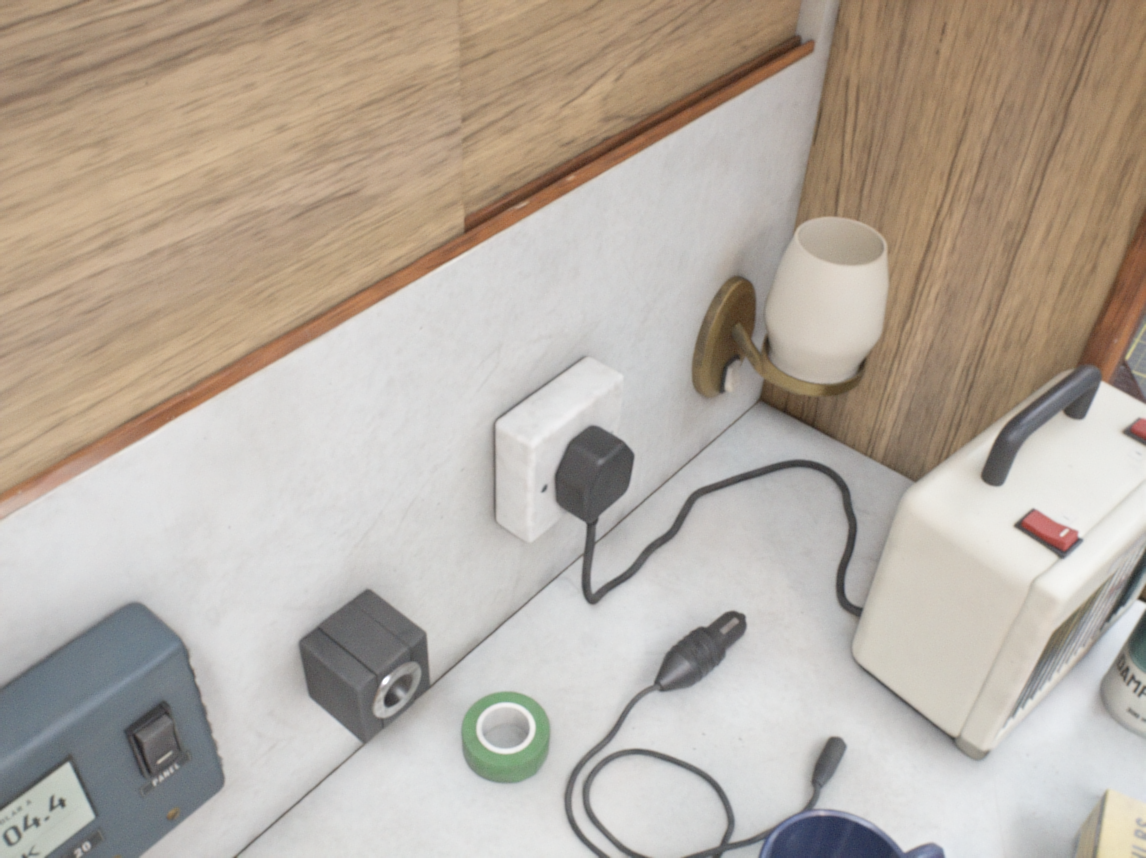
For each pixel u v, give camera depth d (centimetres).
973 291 77.6
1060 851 66.3
